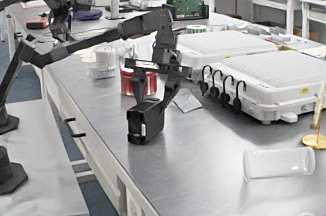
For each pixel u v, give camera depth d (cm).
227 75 113.6
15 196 110.5
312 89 107.8
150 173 84.2
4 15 946.1
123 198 101.0
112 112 115.6
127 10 289.7
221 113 113.1
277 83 106.0
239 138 98.1
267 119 104.5
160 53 99.2
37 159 131.3
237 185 78.6
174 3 251.2
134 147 95.3
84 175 222.8
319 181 77.9
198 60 135.2
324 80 110.0
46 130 152.7
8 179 117.0
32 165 127.5
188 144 96.1
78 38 212.0
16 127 154.3
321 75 109.9
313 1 384.2
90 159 122.9
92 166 121.8
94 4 325.5
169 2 260.7
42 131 151.8
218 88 119.4
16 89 419.7
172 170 85.1
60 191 113.5
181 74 97.0
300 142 94.7
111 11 265.0
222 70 119.8
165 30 97.3
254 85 106.9
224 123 106.7
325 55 162.2
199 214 70.3
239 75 114.9
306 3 400.0
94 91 132.6
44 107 175.0
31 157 132.6
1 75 469.8
